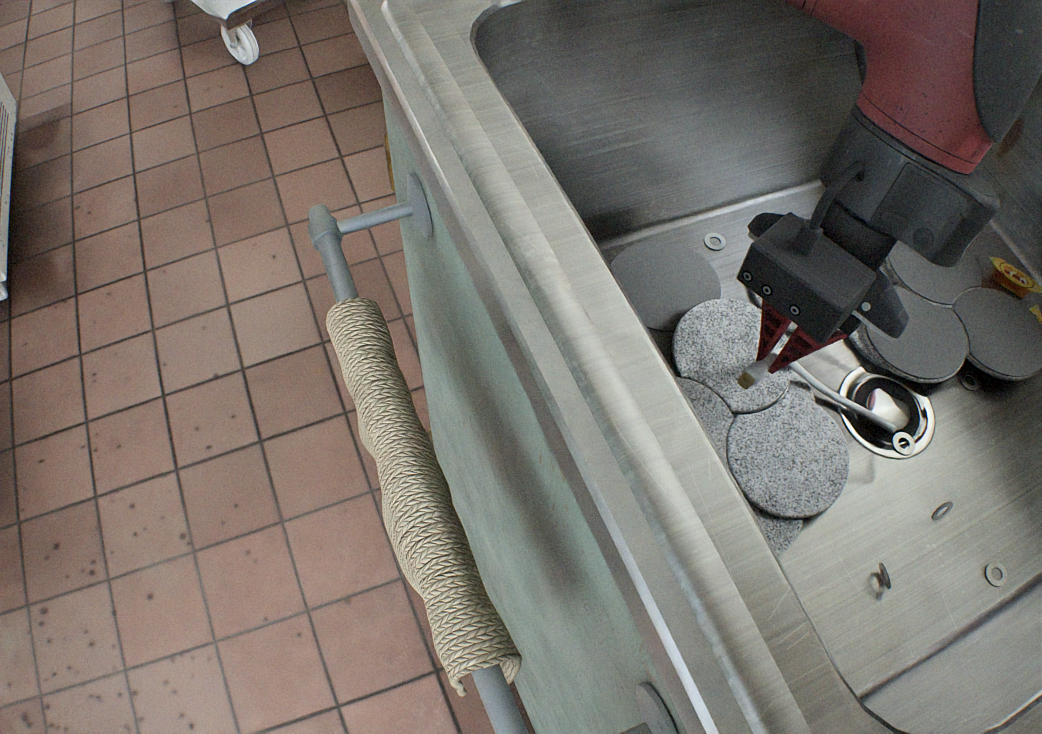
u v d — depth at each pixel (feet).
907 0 1.170
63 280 4.590
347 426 4.099
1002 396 2.009
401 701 3.343
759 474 1.803
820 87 2.066
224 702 3.292
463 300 1.517
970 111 1.215
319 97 5.556
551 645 1.895
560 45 1.626
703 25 1.727
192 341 4.362
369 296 4.565
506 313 1.076
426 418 4.139
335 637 3.492
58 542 3.660
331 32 6.025
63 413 4.073
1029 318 2.066
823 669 0.806
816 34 1.886
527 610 2.109
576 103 1.782
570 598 1.452
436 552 1.175
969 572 1.728
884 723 0.775
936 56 1.195
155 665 3.361
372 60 1.464
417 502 1.218
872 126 1.336
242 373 4.256
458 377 1.912
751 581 0.863
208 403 4.145
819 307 1.350
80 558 3.623
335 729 3.259
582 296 1.078
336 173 5.118
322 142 5.285
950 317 2.073
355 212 4.926
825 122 2.205
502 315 1.086
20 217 4.889
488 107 1.291
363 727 3.271
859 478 1.868
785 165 2.302
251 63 5.797
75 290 4.547
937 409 1.982
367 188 5.044
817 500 1.775
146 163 5.171
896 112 1.286
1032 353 1.995
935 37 1.180
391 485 1.255
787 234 1.418
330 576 3.653
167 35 6.044
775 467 1.812
